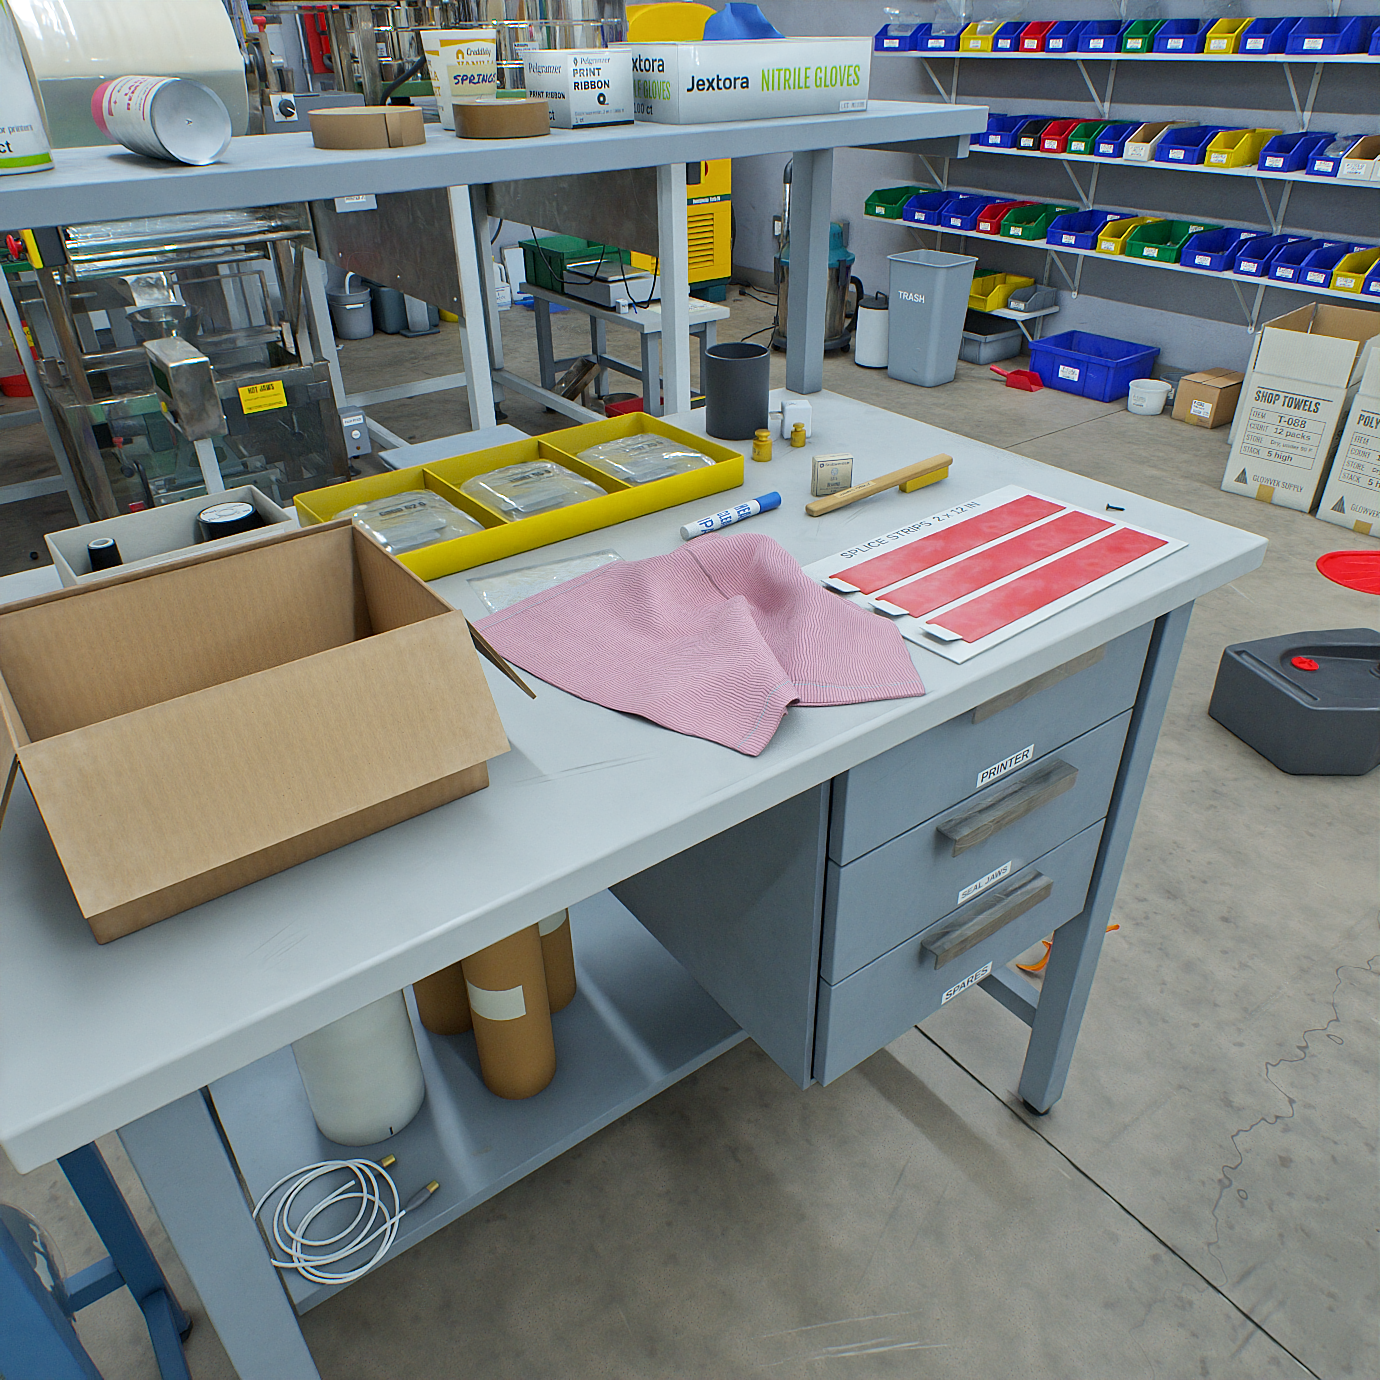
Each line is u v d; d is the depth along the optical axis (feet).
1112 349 14.822
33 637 2.251
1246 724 7.448
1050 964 4.544
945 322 14.399
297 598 2.562
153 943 1.992
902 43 15.004
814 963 3.278
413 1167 4.149
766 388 4.273
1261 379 10.765
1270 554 10.113
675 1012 4.775
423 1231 3.961
